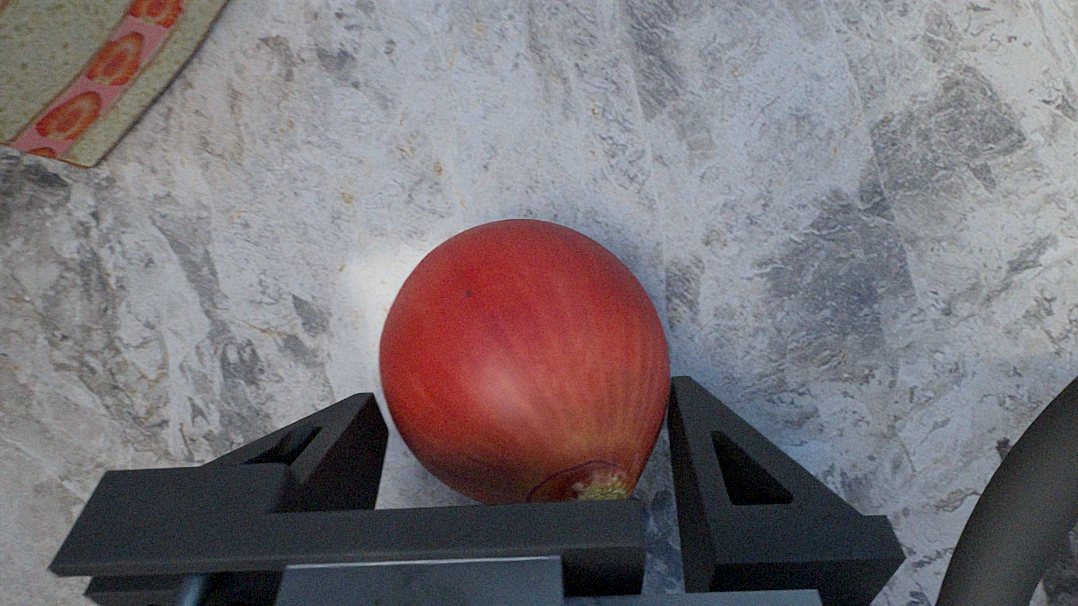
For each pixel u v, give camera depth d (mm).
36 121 165
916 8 178
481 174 188
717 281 185
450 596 82
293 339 194
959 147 179
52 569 88
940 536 185
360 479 130
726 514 111
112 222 196
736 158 183
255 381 196
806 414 185
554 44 185
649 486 189
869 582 109
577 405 117
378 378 193
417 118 188
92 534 90
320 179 191
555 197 187
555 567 83
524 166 187
